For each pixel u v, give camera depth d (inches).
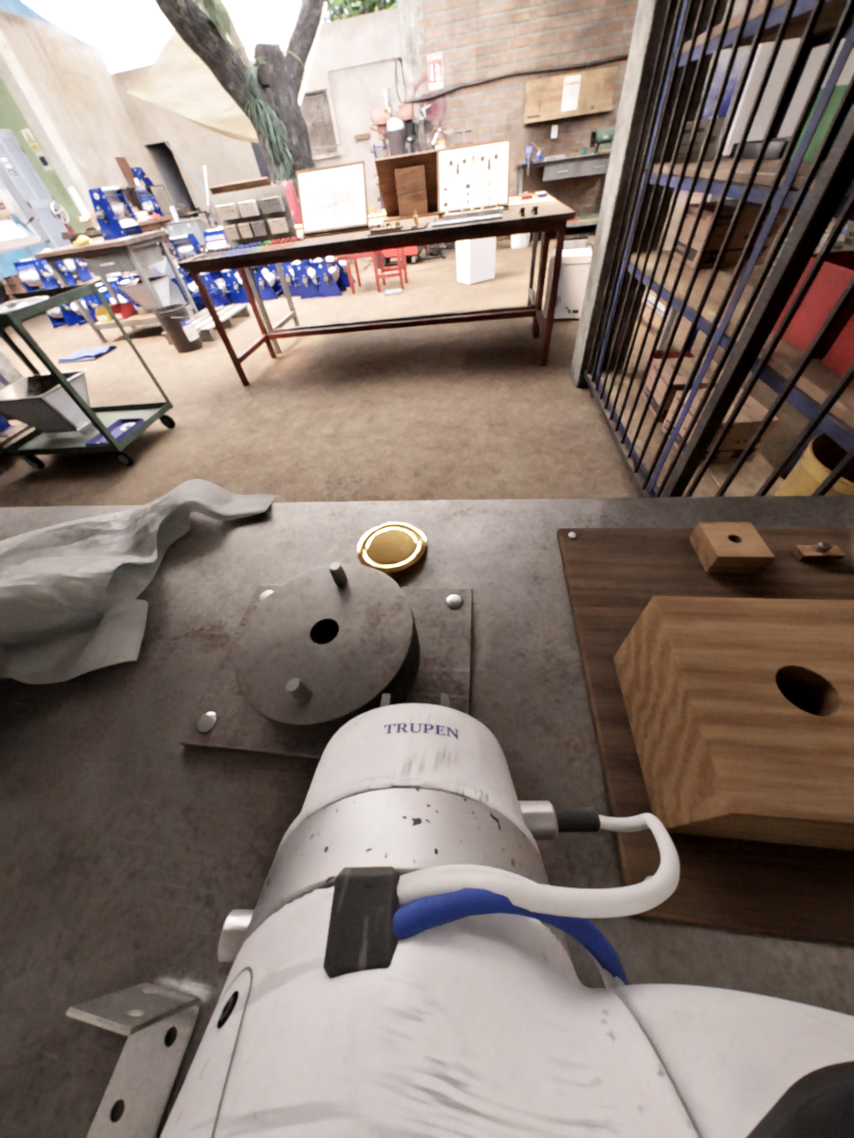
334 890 2.51
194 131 367.92
